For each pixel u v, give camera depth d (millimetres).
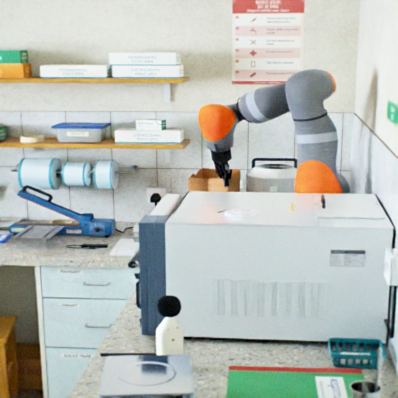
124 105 3461
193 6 3317
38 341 3791
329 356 2049
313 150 2588
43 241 3118
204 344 2134
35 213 3633
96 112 3475
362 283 2051
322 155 2581
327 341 2153
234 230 2048
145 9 3340
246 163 3468
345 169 3431
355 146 3220
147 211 3575
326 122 2572
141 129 3329
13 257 3020
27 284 3715
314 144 2586
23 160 3408
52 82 3224
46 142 3347
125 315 2364
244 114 2712
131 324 2288
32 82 3233
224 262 2074
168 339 1931
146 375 1650
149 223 2066
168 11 3333
